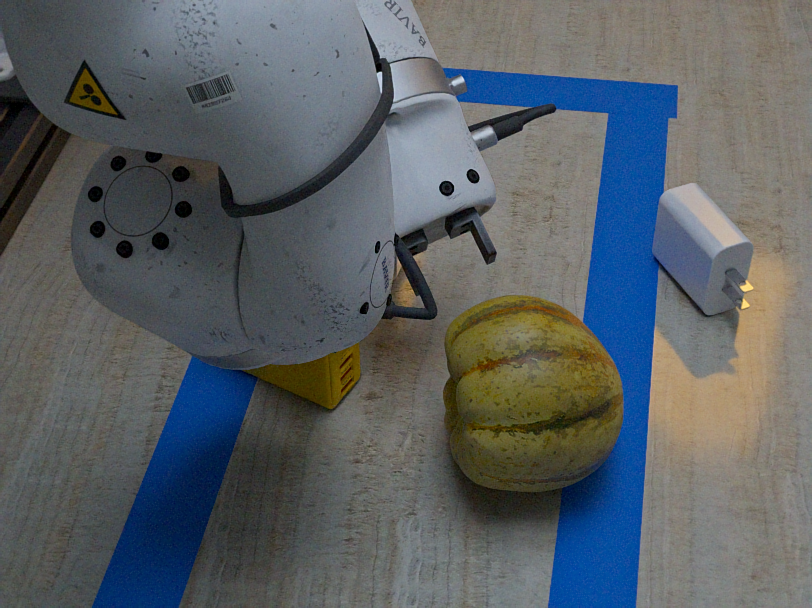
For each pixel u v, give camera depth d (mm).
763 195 848
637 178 863
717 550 650
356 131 467
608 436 638
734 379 732
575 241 819
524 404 619
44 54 447
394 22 670
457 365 637
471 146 678
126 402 727
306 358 631
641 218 833
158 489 682
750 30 990
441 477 685
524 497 675
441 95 669
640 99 927
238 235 498
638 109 918
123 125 456
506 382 621
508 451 624
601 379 636
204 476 688
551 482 645
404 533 660
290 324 502
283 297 491
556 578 639
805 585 634
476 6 1020
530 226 830
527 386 620
